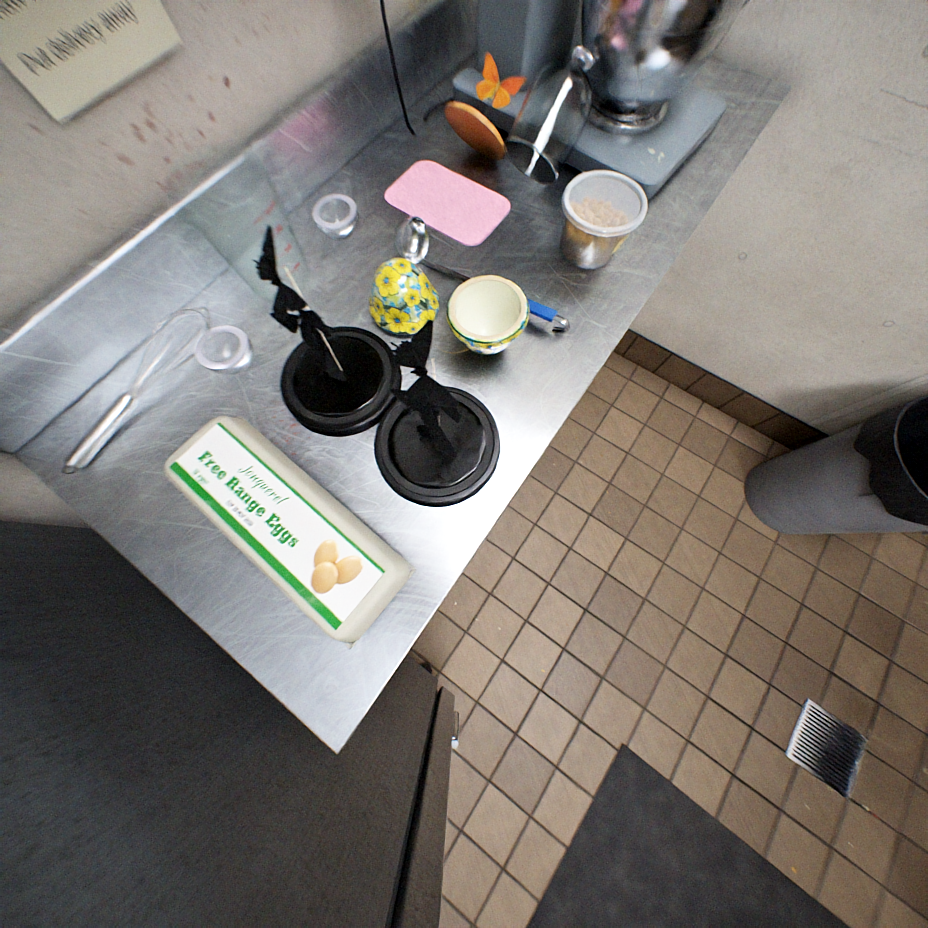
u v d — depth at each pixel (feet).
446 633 3.958
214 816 1.090
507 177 1.971
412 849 1.486
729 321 3.706
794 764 3.568
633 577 4.116
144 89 1.274
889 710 3.704
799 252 2.900
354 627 1.087
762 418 4.423
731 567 4.141
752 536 4.244
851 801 3.474
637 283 1.744
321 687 1.234
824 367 3.514
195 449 1.255
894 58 1.964
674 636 3.931
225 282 1.770
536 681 3.810
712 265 3.368
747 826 3.425
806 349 3.477
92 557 1.774
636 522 4.310
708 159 1.999
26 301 1.330
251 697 1.633
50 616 1.331
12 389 1.377
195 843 0.997
